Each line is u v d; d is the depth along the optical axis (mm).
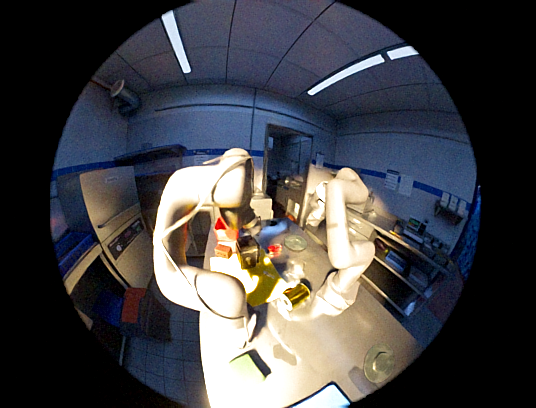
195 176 163
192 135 1198
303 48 372
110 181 361
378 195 1275
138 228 736
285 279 423
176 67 430
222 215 327
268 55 526
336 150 2012
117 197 457
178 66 429
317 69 622
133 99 382
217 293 123
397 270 595
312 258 546
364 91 653
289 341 179
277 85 1084
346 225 235
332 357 99
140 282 554
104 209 308
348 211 1313
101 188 272
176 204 161
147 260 786
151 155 1006
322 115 1658
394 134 789
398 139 755
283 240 701
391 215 1050
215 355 116
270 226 862
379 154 1142
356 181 293
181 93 857
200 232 1746
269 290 369
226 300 121
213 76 801
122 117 483
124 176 527
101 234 254
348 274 259
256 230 467
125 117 539
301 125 1632
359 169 1485
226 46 361
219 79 887
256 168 1689
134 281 479
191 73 627
